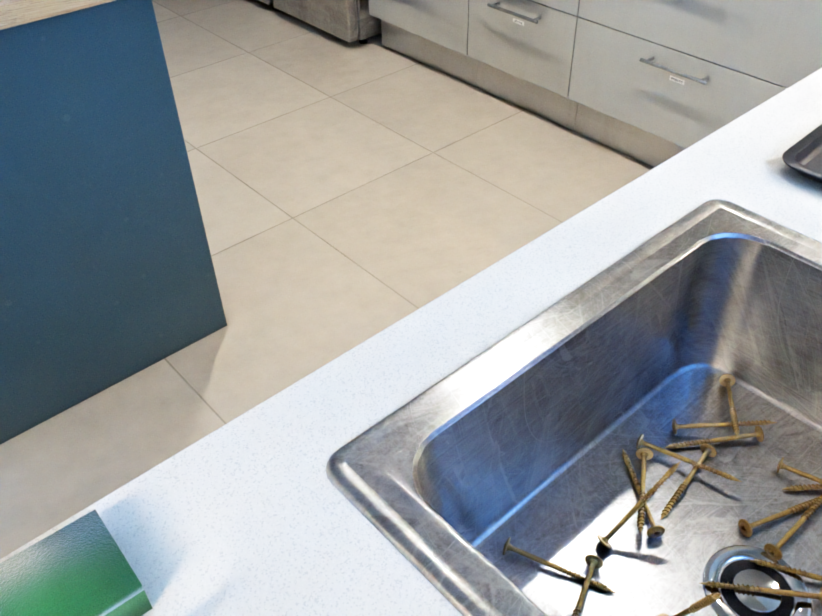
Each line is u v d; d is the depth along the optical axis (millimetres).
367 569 510
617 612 665
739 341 851
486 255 2277
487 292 726
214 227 2396
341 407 618
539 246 780
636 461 786
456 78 3197
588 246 779
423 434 593
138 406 1837
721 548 710
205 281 1926
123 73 1529
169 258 1819
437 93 3092
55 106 1471
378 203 2491
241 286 2176
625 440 807
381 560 515
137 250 1748
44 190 1535
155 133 1639
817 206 831
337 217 2433
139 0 1482
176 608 491
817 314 770
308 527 535
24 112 1438
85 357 1792
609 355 747
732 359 867
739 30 2143
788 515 737
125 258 1737
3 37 1353
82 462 1712
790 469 764
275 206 2482
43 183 1527
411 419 605
